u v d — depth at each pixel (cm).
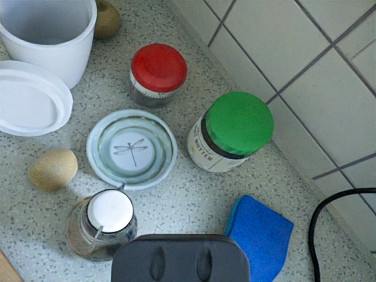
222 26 48.3
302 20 38.0
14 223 41.6
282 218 45.5
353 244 49.4
